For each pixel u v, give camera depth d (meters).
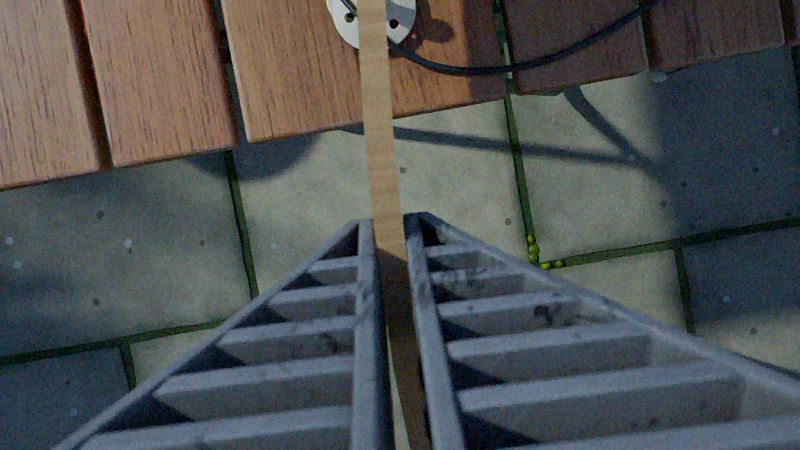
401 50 0.345
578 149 1.073
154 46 0.360
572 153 1.074
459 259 0.088
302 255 1.090
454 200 1.081
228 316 1.098
